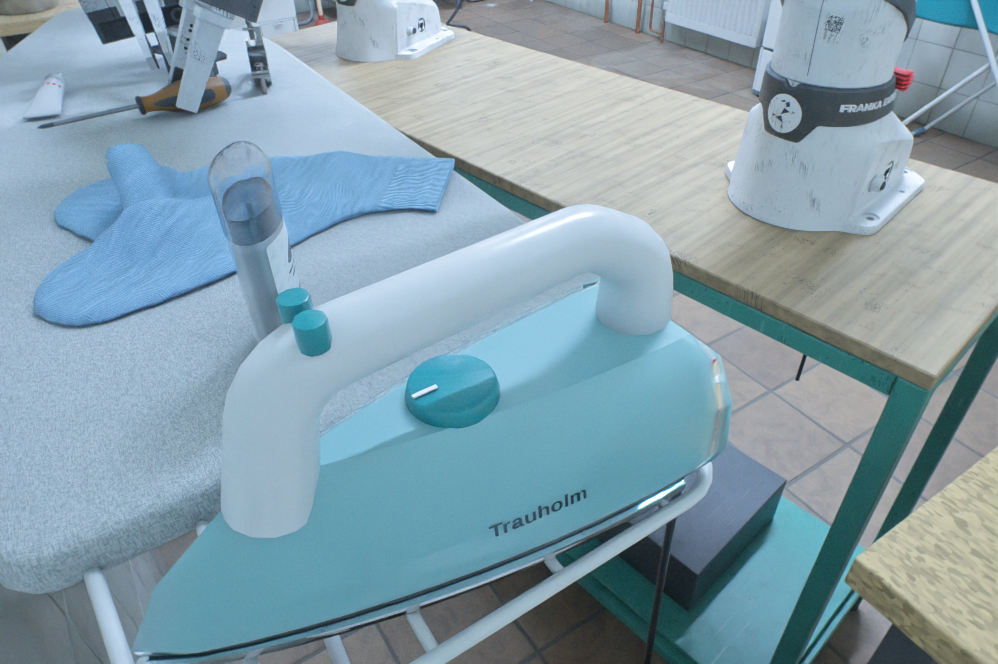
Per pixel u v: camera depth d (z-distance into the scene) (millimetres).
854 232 697
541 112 977
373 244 514
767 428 1546
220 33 691
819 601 733
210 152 653
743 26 3305
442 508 285
